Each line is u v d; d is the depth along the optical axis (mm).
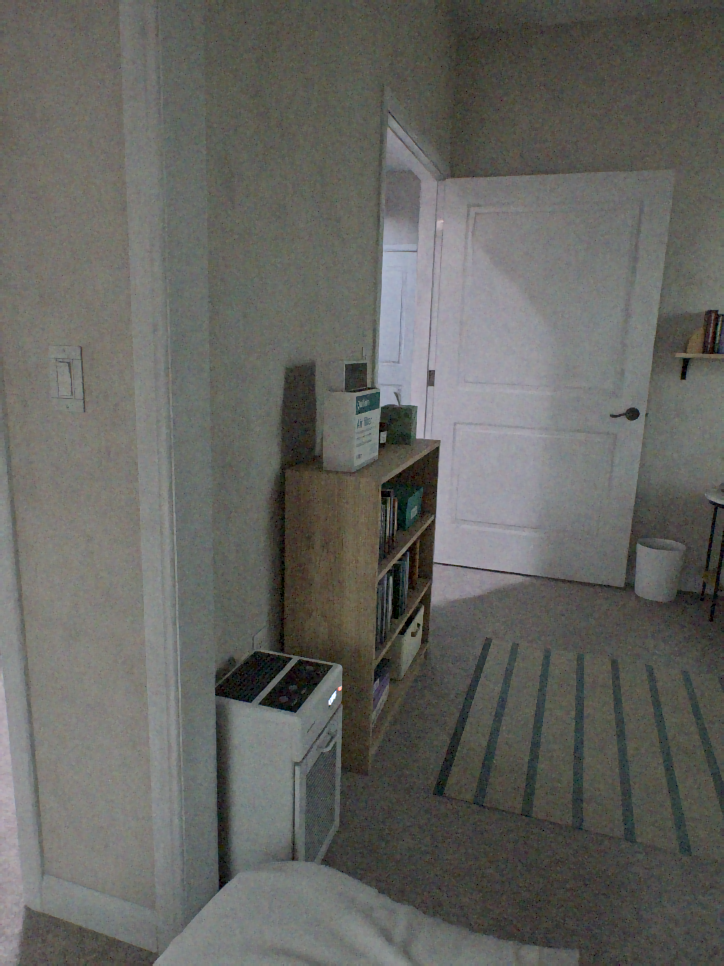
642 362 3221
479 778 1918
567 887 1549
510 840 1690
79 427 1171
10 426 1219
